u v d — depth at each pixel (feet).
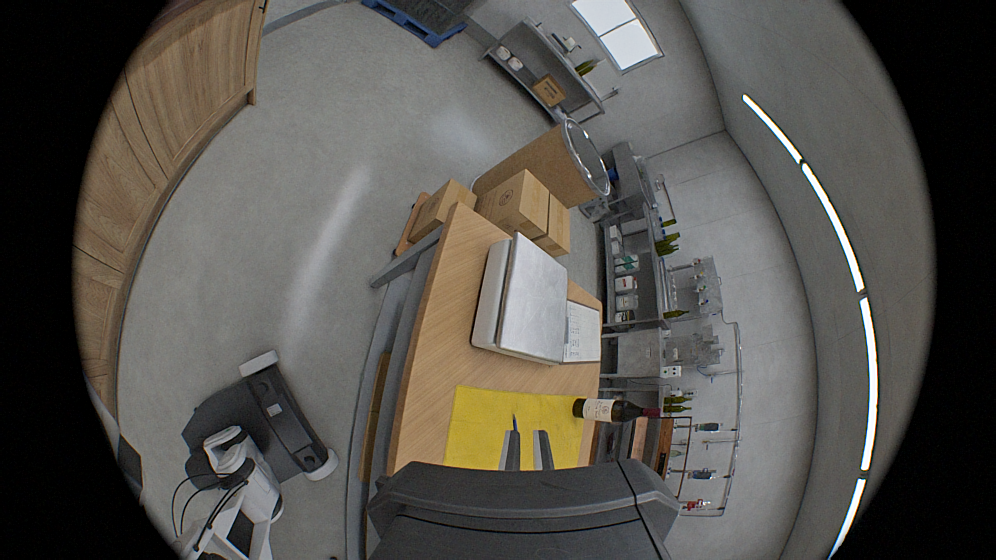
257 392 1.731
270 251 2.676
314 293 3.140
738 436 4.703
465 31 7.934
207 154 1.681
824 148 1.749
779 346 4.928
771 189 6.118
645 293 10.464
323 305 3.214
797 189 3.890
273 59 2.373
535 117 10.156
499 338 1.495
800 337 4.267
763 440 3.895
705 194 9.491
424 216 3.944
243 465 0.716
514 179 3.519
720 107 8.037
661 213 11.243
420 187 5.028
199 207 1.673
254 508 0.499
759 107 4.173
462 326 1.734
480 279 1.952
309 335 2.941
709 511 3.824
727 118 7.934
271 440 1.696
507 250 1.853
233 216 2.196
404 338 1.854
